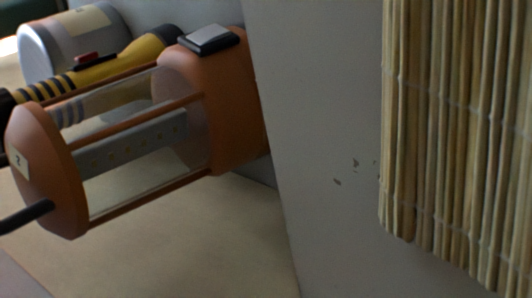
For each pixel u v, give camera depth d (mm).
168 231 630
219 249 585
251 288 526
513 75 261
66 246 642
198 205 663
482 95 275
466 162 295
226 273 551
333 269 410
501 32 258
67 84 643
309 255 424
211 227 621
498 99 269
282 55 378
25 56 789
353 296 403
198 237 610
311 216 409
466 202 301
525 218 277
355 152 359
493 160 281
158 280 561
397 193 324
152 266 582
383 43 306
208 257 577
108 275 583
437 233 319
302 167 399
